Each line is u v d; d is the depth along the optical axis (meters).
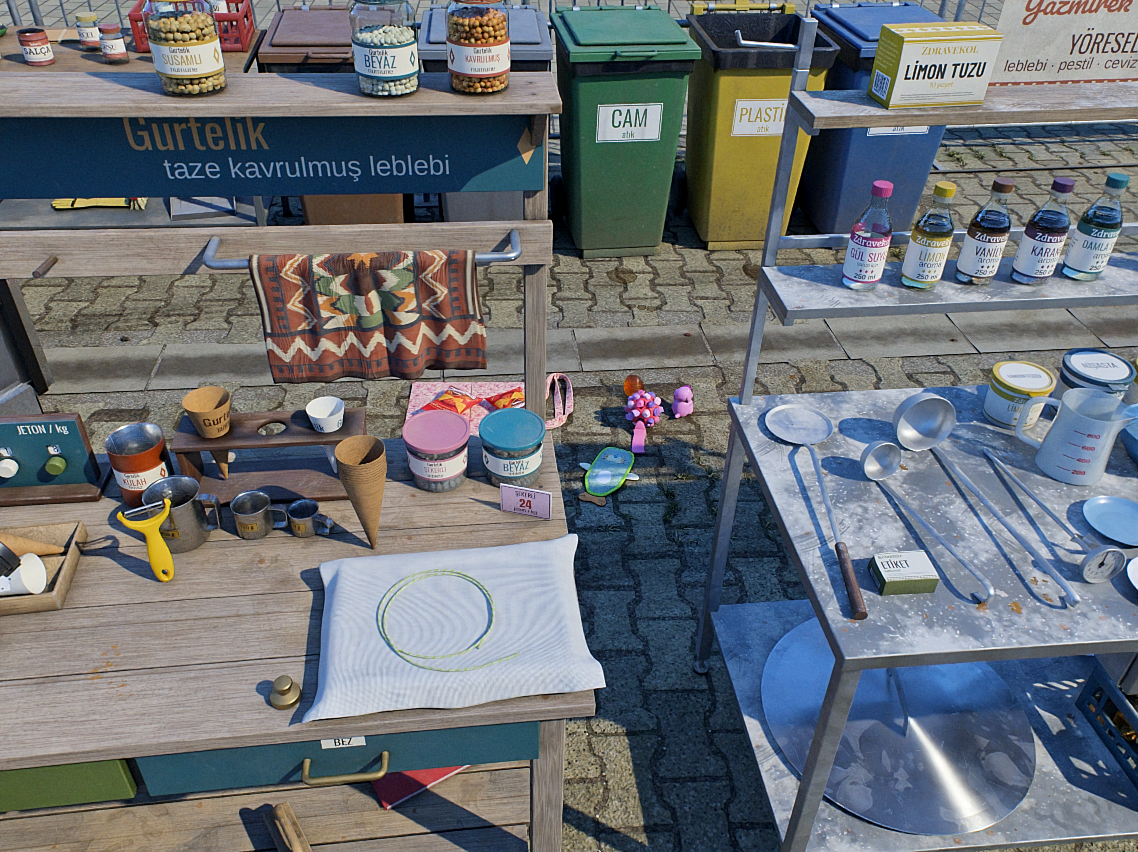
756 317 1.702
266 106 1.296
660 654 2.336
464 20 1.288
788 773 1.831
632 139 3.755
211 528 1.562
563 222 4.376
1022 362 1.789
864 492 1.617
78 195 1.455
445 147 1.471
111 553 1.546
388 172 1.485
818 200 4.208
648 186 3.898
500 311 3.694
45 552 1.520
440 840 1.728
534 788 1.483
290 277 1.459
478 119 1.451
